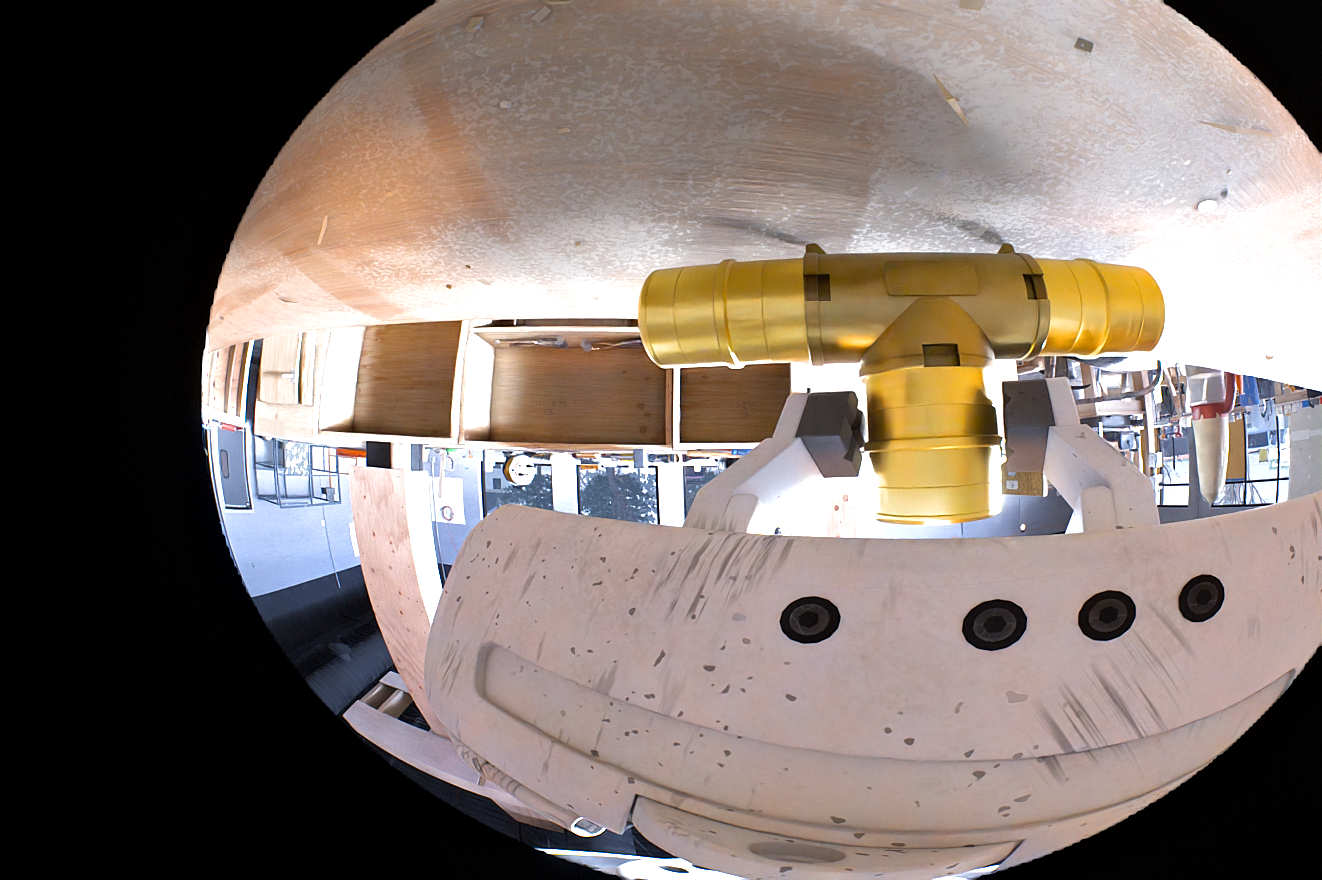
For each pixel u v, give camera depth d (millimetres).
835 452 102
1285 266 89
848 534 1784
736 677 53
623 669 57
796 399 110
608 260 122
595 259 120
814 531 1752
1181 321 173
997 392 1784
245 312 76
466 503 6639
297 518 3229
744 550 71
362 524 1244
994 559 57
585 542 80
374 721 741
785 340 107
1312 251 69
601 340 1536
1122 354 108
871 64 51
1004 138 68
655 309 105
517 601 72
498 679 60
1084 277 98
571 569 76
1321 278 83
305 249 67
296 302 95
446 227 86
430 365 1442
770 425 1761
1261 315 145
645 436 1660
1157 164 64
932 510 93
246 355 1389
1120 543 52
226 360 1055
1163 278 126
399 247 88
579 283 137
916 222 106
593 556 77
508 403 1536
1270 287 111
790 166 82
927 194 92
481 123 52
